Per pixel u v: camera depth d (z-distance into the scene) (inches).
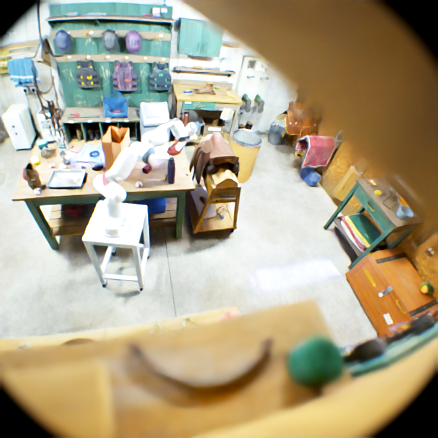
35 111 129.61
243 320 24.20
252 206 128.51
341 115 6.16
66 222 91.94
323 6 6.09
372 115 5.24
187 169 90.48
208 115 161.36
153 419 17.39
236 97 139.44
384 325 86.43
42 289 81.69
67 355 19.32
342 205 112.18
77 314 78.61
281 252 110.93
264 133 183.52
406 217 4.68
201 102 131.75
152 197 85.36
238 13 11.51
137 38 110.45
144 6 106.06
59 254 92.12
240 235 113.78
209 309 87.95
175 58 129.50
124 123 150.44
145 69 129.40
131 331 48.29
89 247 67.37
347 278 105.02
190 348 21.65
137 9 106.27
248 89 149.58
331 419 10.04
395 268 89.48
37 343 42.97
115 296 85.34
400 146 4.67
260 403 19.33
